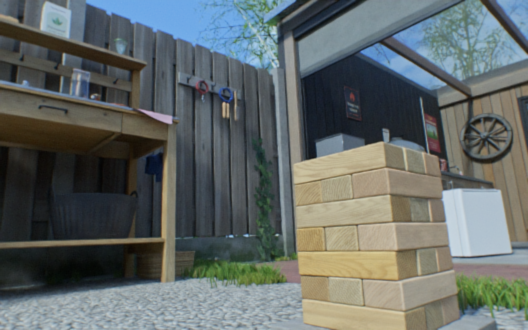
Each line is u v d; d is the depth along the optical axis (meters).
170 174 1.858
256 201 3.038
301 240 0.704
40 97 1.521
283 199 3.237
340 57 3.112
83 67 2.289
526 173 5.102
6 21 1.859
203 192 2.712
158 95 2.610
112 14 2.489
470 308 0.885
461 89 5.429
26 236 1.923
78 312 1.052
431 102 5.920
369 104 4.553
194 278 1.856
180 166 2.622
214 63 3.019
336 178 0.656
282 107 3.451
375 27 2.874
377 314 0.566
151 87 2.586
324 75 4.007
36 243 1.423
